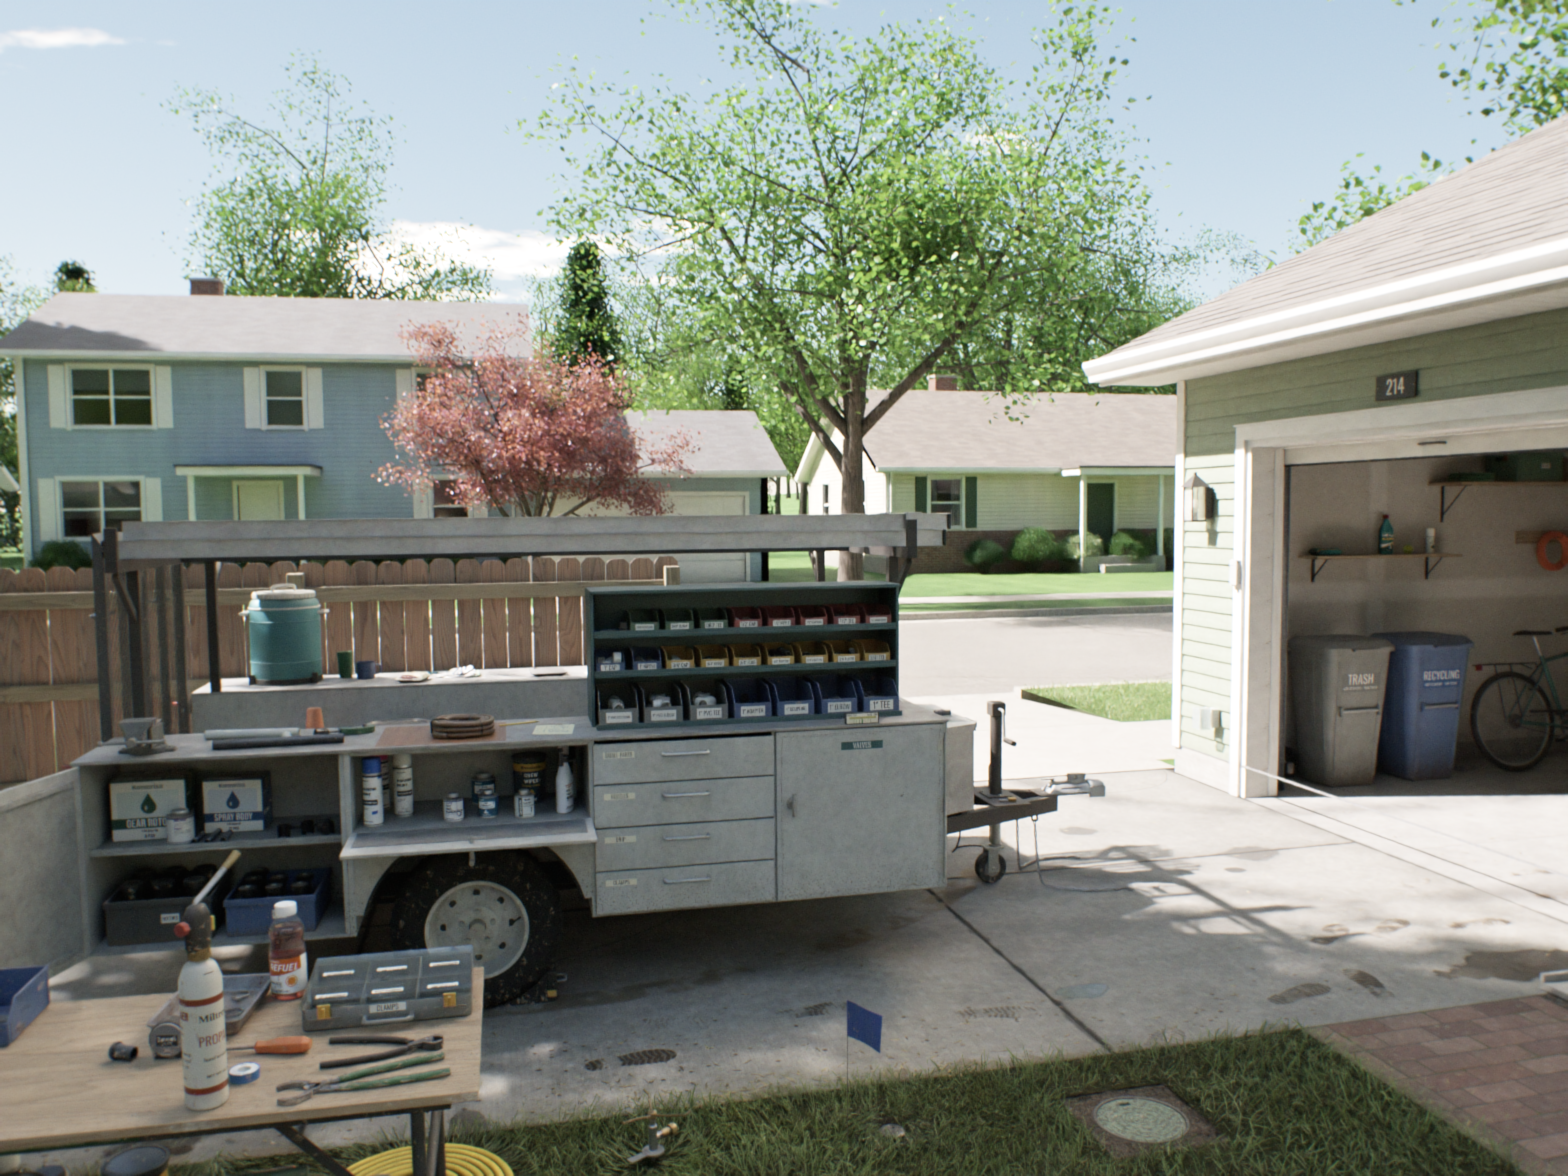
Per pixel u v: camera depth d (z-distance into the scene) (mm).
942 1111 3487
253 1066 2169
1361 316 5427
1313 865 5874
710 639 4702
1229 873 5766
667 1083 3690
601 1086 3673
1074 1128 3392
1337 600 7994
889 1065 3676
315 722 5231
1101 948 4798
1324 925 5022
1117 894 5473
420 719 5429
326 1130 3406
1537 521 8338
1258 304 6777
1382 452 6350
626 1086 3669
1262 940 4859
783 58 20947
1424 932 4917
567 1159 3209
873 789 4452
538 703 5673
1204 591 7616
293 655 5534
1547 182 5970
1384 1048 3862
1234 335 6335
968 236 18898
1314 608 7956
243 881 4254
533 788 4425
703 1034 4040
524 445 25926
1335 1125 3379
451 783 4520
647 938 4965
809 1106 3539
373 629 6943
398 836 3974
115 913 3928
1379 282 5513
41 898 3625
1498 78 16748
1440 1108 3418
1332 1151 3241
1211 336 6518
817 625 4566
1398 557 7850
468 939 4220
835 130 19570
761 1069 3780
